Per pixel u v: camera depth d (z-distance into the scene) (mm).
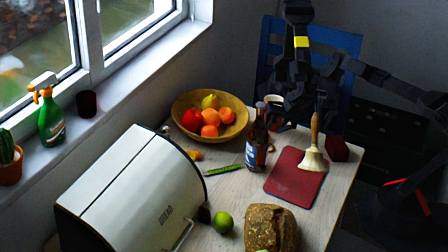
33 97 1213
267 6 2463
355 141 2249
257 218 1221
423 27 2183
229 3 2024
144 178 1255
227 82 2222
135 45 1688
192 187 1318
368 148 2390
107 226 1125
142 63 1659
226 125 1664
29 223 1225
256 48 2469
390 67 2353
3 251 1165
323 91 1258
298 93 1456
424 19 2167
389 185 1287
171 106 1774
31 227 1236
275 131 1635
